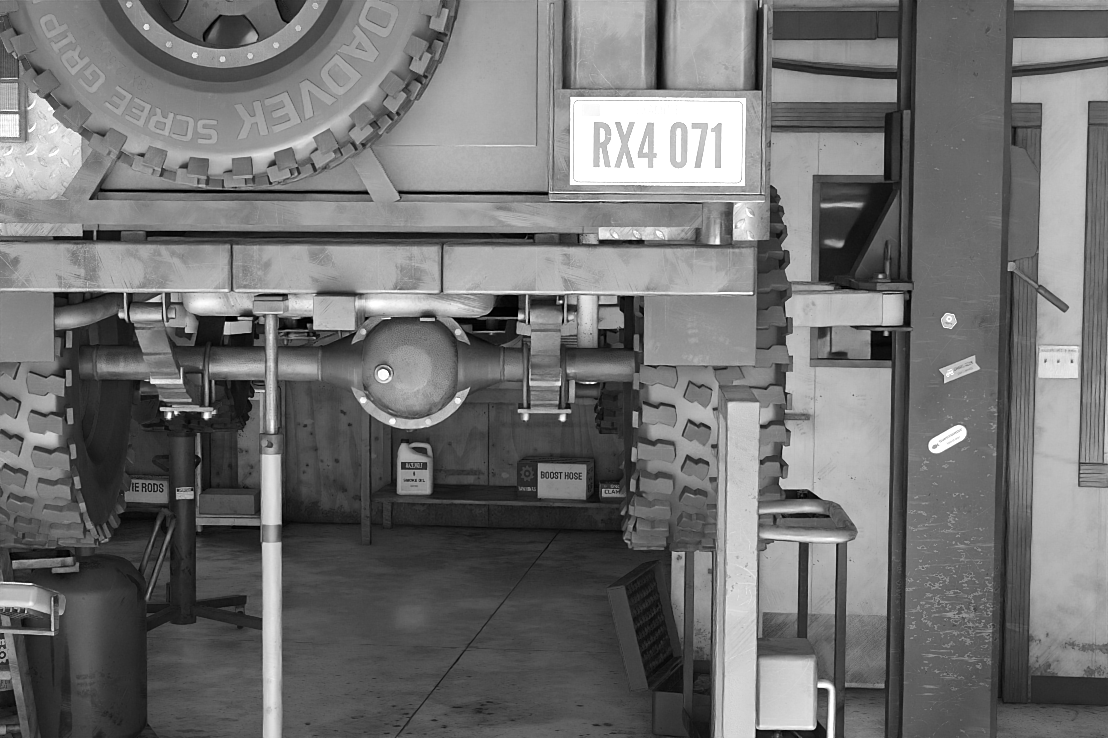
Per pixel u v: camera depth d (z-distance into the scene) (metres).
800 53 7.595
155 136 3.801
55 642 6.468
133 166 3.818
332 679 7.973
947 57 5.876
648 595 7.539
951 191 5.906
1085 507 7.598
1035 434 7.599
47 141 4.163
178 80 3.806
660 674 7.375
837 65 7.538
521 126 4.170
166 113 3.796
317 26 3.824
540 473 10.985
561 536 11.280
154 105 3.795
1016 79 7.509
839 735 6.367
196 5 3.938
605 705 7.600
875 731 7.259
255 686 7.854
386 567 10.327
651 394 4.500
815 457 7.796
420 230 4.188
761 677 3.332
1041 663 7.661
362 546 10.926
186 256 4.094
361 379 4.814
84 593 6.455
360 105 3.806
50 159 4.166
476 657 8.362
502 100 4.165
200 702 7.605
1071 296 7.545
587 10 3.761
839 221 11.188
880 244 6.015
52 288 4.097
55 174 4.168
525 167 4.180
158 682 7.907
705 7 3.762
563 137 3.764
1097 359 7.538
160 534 11.260
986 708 6.025
